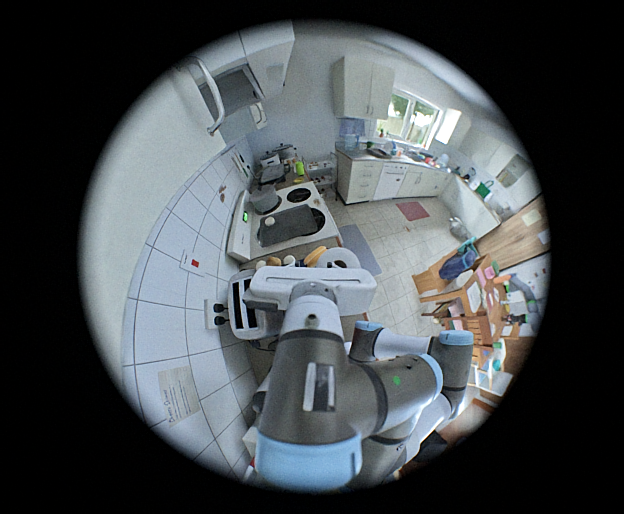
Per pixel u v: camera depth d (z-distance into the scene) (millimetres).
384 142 1215
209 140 89
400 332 1022
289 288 146
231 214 628
